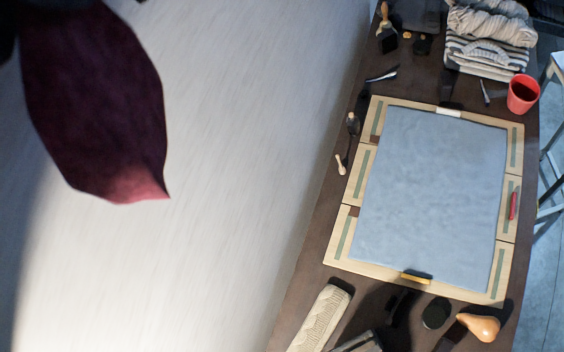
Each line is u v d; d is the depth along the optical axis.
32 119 0.201
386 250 0.925
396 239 0.929
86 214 0.373
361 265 0.932
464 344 0.771
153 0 0.393
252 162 0.737
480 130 0.975
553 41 2.092
